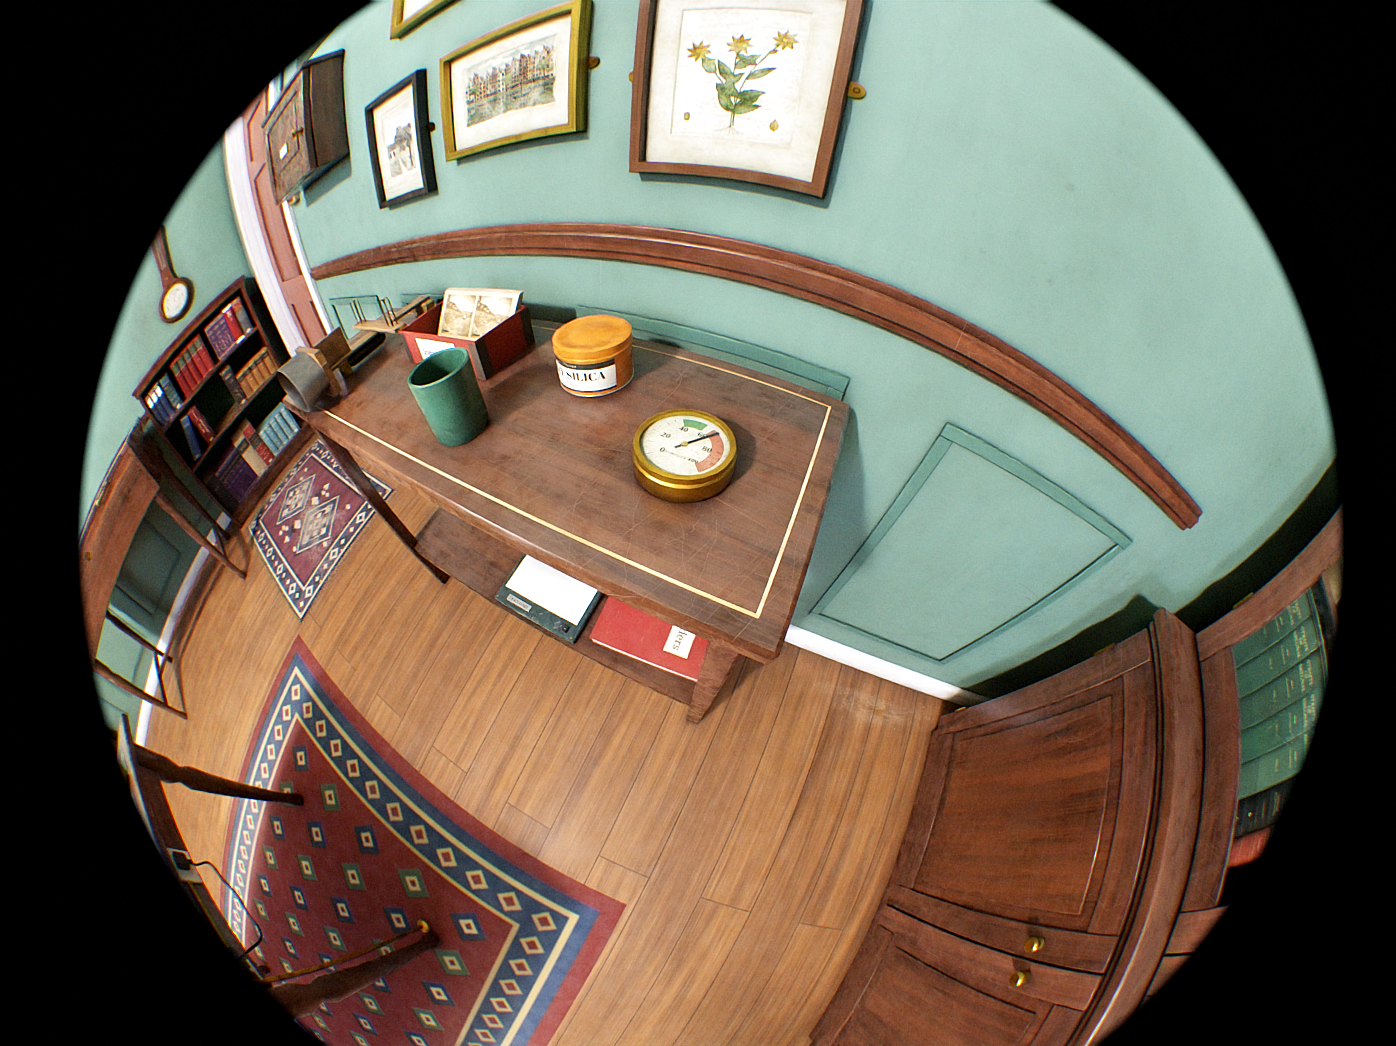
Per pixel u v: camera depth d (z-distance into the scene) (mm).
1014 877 358
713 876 740
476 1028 306
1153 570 374
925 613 762
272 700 708
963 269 278
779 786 885
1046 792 417
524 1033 346
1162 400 222
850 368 436
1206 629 253
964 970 283
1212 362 135
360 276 551
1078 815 316
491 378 424
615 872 722
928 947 401
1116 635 520
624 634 826
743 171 272
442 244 435
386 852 594
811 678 1054
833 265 336
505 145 291
